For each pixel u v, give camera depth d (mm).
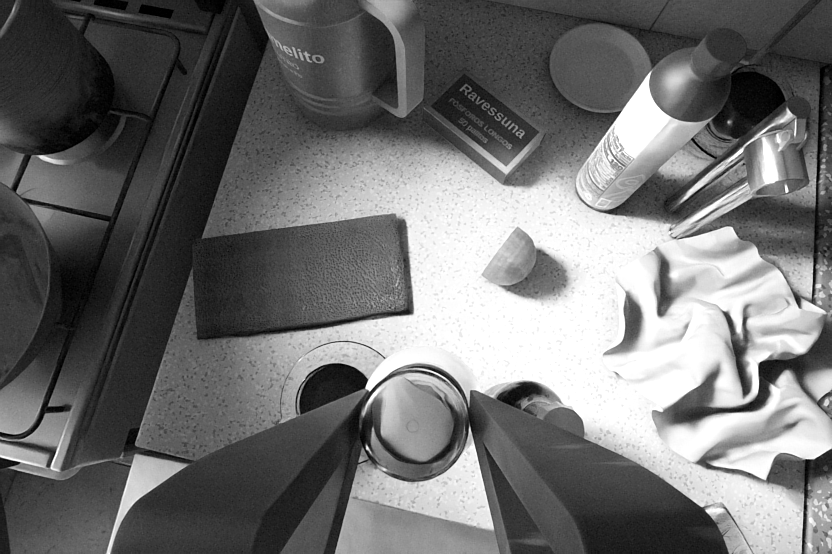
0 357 453
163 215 542
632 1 504
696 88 311
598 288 472
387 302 463
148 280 536
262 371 456
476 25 539
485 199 493
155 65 569
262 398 450
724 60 288
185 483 76
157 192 524
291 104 518
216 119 606
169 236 559
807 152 504
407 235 485
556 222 487
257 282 467
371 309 462
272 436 98
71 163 541
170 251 567
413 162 502
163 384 453
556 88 521
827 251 480
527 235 437
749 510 427
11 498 1235
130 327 521
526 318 466
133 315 522
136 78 566
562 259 479
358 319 462
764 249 481
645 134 356
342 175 499
